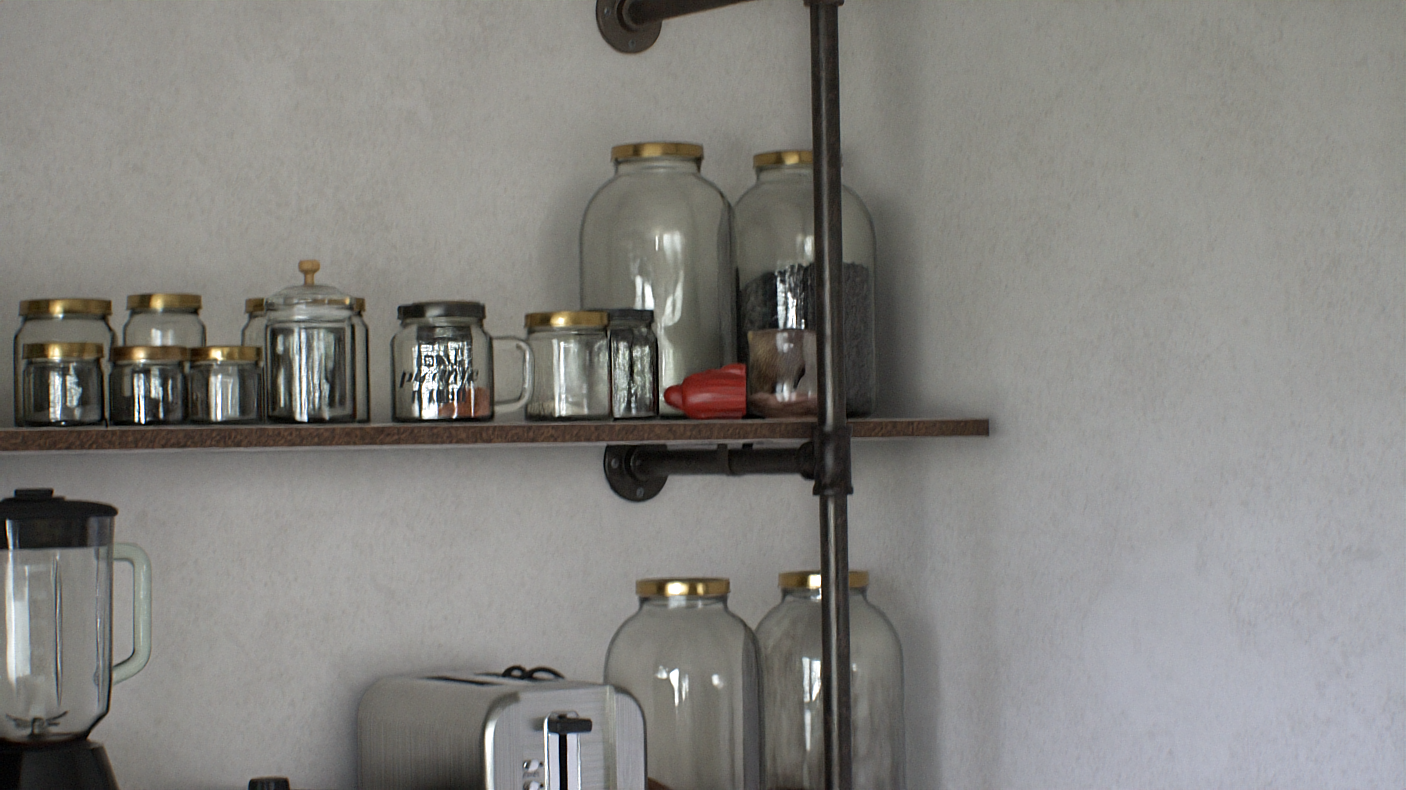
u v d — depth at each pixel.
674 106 3.036
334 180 2.793
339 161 2.797
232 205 2.727
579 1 2.969
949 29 2.978
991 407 2.928
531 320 2.670
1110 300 2.791
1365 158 2.535
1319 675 2.579
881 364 3.066
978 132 2.942
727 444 2.843
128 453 2.657
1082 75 2.821
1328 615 2.570
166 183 2.687
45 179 2.616
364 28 2.817
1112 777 2.789
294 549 2.756
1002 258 2.914
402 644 2.824
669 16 2.938
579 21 2.968
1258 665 2.638
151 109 2.680
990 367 2.929
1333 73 2.564
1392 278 2.511
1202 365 2.693
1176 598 2.721
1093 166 2.809
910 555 3.029
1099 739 2.804
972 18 2.949
